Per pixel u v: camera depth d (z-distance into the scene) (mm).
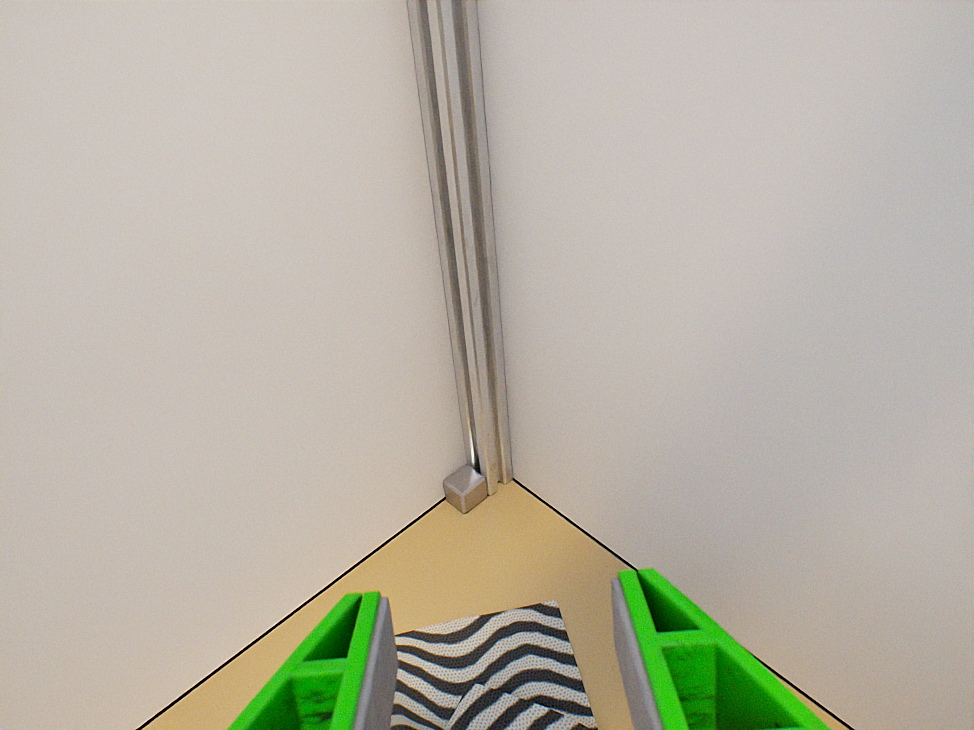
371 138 333
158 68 263
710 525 373
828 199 246
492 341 420
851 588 325
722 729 92
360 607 102
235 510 375
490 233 380
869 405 273
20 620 321
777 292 278
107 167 266
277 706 89
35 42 236
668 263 309
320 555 433
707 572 394
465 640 417
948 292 233
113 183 269
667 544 408
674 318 322
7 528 299
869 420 277
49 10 234
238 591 402
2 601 312
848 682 356
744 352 303
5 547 302
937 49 203
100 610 347
